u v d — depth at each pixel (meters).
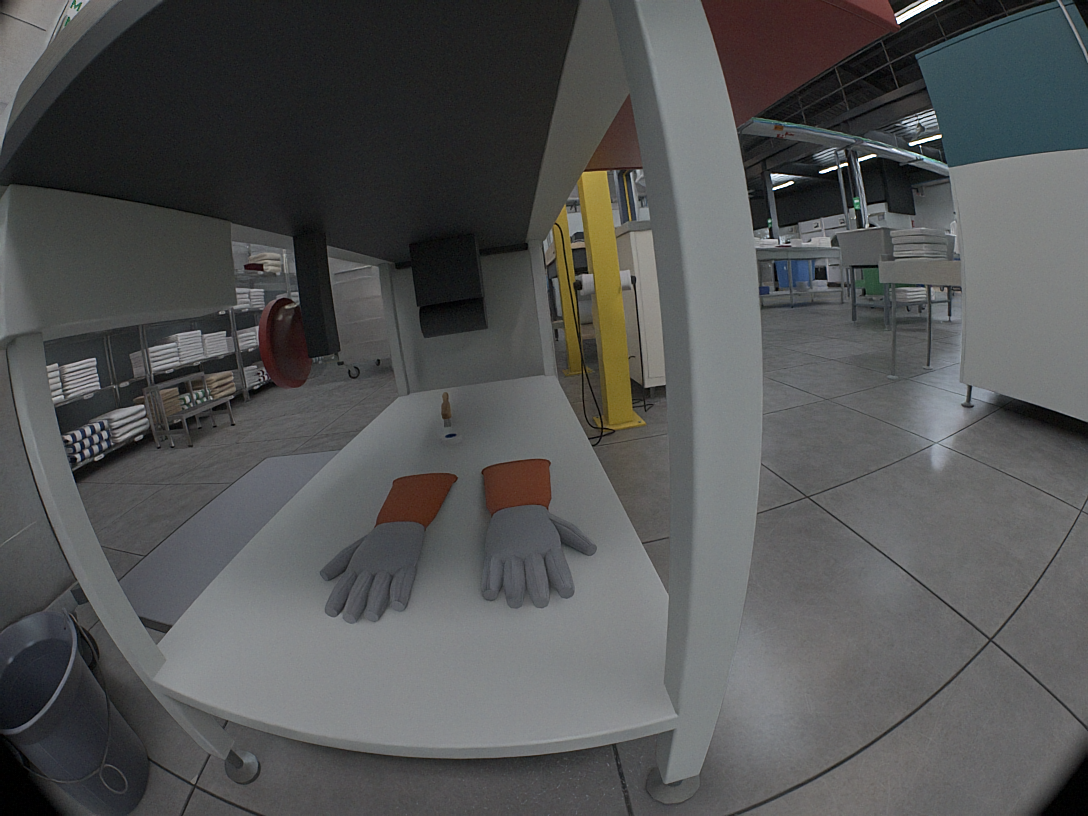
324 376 4.219
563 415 1.047
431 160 0.494
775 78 0.334
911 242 1.332
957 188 0.876
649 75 0.156
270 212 0.523
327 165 0.418
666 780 0.257
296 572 0.447
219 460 1.595
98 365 1.788
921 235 1.283
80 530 0.182
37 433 0.149
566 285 2.563
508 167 0.582
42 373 0.163
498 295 1.634
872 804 0.151
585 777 0.321
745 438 0.187
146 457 1.680
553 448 0.832
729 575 0.202
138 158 0.209
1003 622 0.262
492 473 0.689
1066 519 0.315
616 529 0.514
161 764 0.180
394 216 0.766
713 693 0.226
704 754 0.250
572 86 0.338
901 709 0.257
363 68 0.241
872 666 0.351
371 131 0.362
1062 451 0.501
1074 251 0.414
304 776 0.281
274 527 0.567
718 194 0.164
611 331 1.502
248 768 0.253
